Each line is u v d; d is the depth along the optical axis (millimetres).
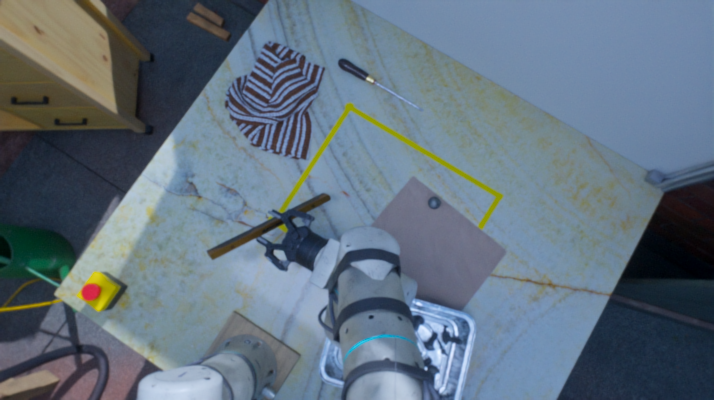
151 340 1022
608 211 1073
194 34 2004
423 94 1123
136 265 1050
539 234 1064
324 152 1098
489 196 1079
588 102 985
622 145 1056
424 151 1098
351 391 485
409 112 1115
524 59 978
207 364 765
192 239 1061
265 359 963
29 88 1417
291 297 1038
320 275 809
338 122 1110
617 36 777
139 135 1922
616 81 877
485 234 1063
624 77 855
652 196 1080
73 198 1877
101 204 1873
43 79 1354
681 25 688
